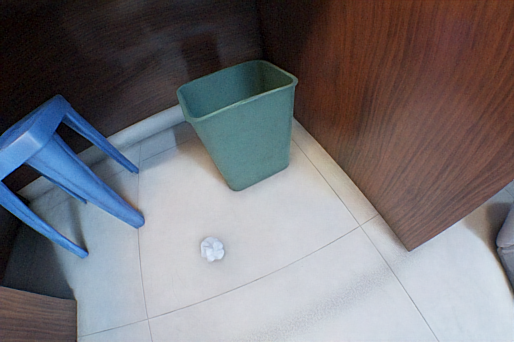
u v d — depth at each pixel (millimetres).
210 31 609
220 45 665
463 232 396
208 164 661
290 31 498
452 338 260
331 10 323
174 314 376
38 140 256
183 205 567
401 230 408
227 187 591
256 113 386
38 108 333
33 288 402
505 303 262
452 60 176
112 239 513
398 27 222
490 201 428
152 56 584
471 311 280
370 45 289
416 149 297
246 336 341
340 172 577
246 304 385
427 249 395
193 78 718
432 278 351
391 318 321
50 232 362
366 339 305
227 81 493
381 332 308
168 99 734
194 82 452
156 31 528
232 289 408
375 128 379
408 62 239
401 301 338
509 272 288
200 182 616
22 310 230
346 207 504
